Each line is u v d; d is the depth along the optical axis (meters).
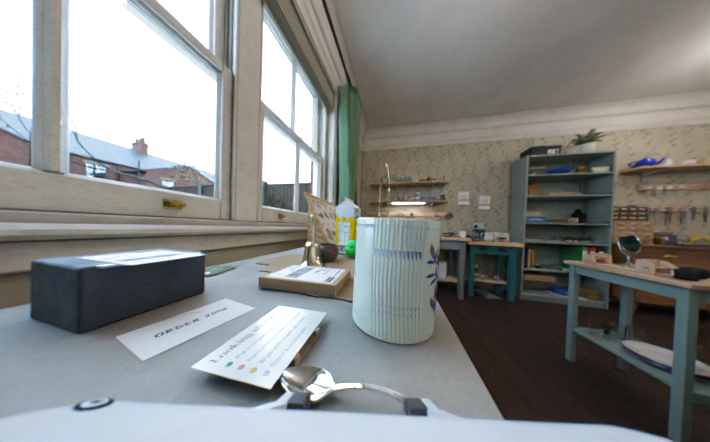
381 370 0.144
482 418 0.109
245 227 0.661
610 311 1.859
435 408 0.081
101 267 0.181
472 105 2.161
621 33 1.340
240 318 0.215
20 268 0.275
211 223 0.638
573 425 0.054
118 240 0.371
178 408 0.055
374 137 2.817
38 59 0.337
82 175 0.393
